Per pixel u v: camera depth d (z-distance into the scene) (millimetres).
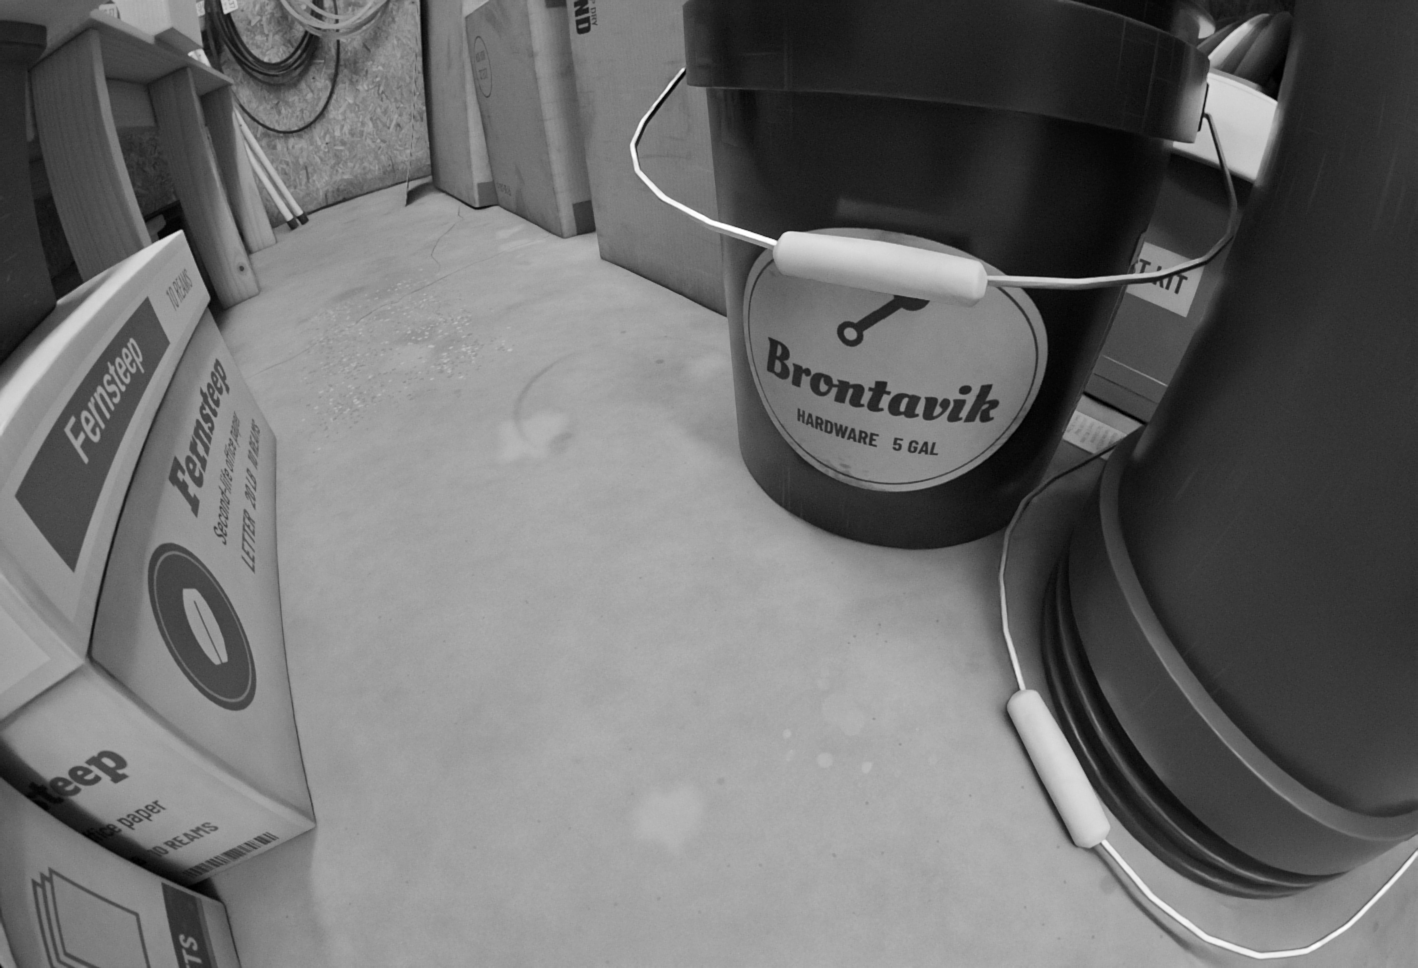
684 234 626
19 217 172
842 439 317
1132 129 167
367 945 180
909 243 225
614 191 707
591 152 705
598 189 737
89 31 204
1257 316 150
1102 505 256
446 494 422
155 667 156
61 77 208
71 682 109
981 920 192
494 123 995
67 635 105
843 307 262
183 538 227
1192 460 188
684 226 619
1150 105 161
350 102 1469
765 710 283
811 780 252
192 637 197
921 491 324
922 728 269
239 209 1175
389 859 215
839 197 227
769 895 211
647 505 405
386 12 1355
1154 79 154
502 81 865
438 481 435
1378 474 101
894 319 253
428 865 216
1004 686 283
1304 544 130
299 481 442
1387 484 98
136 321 225
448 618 331
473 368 579
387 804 238
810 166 226
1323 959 116
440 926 194
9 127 126
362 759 255
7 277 166
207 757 164
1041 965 171
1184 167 325
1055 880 200
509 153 988
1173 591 193
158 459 225
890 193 214
